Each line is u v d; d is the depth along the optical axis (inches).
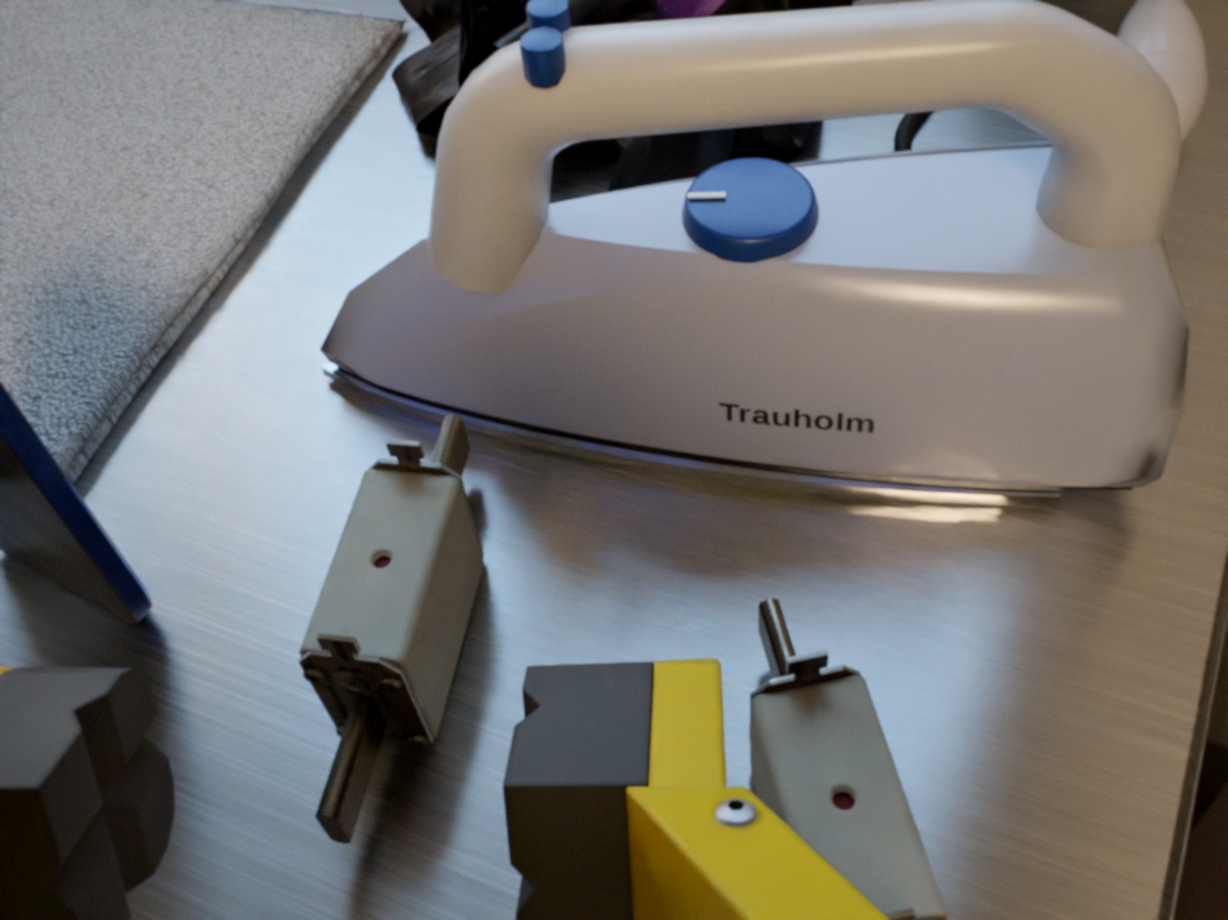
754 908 2.75
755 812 3.05
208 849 14.17
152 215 20.51
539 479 17.00
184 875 14.00
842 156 20.57
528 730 3.45
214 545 16.78
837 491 16.28
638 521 16.44
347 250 20.18
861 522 16.13
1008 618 15.10
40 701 3.69
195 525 17.02
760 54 13.27
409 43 23.61
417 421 17.82
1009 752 14.07
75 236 20.34
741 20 13.49
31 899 3.48
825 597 15.50
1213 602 15.00
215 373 18.74
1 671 3.85
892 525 16.06
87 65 23.30
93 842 3.69
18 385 18.37
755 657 15.07
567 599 15.79
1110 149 13.60
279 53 23.06
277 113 21.89
